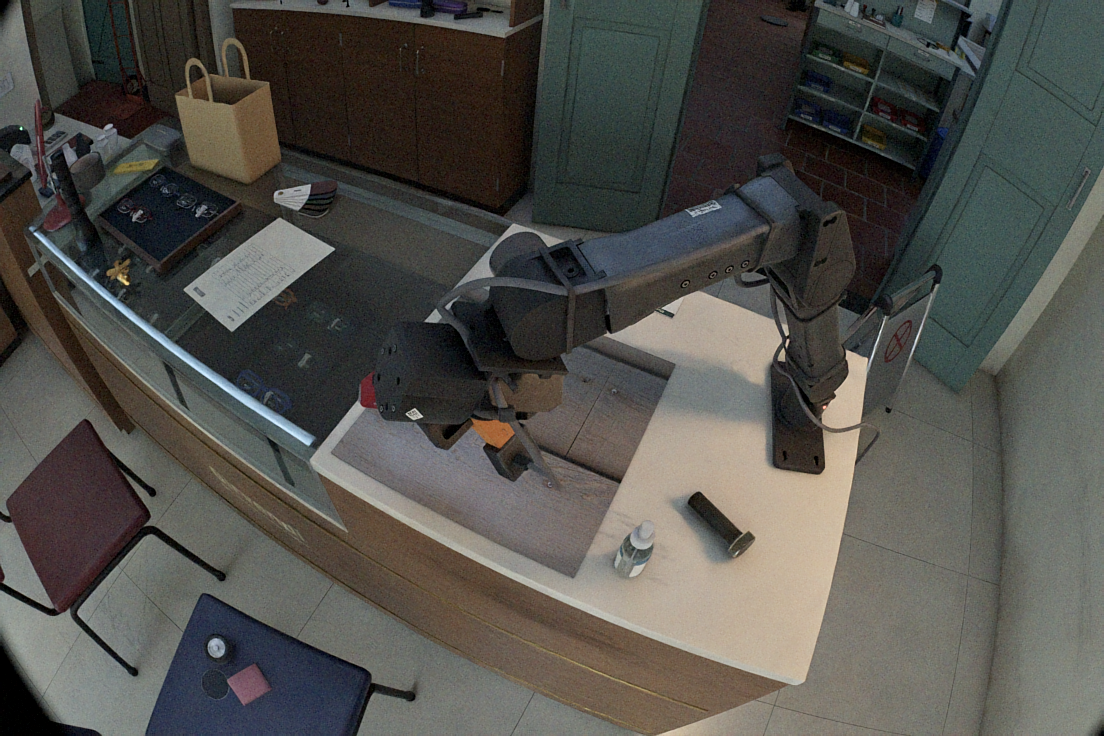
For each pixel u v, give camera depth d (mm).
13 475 1323
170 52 2652
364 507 719
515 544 651
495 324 447
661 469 743
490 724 1203
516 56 2033
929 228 1922
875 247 2744
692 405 818
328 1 2128
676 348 888
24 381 1595
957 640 1389
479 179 2375
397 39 2056
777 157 470
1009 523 1638
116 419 1499
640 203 2411
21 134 1391
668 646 619
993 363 2182
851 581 1546
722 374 863
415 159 2440
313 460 690
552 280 413
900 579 1549
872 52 3192
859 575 1560
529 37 2057
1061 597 1138
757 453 773
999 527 1680
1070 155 1352
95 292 839
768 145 3325
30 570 1127
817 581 646
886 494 1767
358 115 2397
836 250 461
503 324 420
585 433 767
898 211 3041
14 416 1479
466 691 1257
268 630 908
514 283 393
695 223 437
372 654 1285
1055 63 1249
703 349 893
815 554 672
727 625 604
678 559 659
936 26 2857
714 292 2353
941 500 1758
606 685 880
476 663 1231
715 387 845
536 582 624
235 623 898
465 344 423
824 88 3251
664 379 842
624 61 1970
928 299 1701
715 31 4860
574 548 655
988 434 1979
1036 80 1340
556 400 476
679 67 1965
